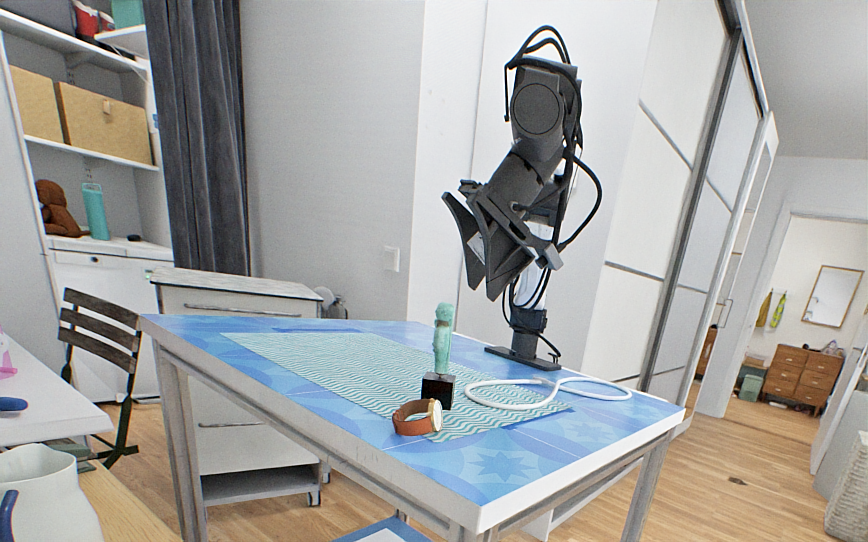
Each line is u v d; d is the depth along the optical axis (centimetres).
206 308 132.1
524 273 87.7
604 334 184.9
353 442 48.0
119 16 184.4
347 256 176.2
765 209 402.3
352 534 134.5
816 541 238.8
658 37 142.5
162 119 167.9
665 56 150.5
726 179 245.8
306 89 167.4
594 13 132.5
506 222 50.0
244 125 190.2
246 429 153.6
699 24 163.9
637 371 238.3
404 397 62.4
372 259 169.1
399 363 79.7
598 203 57.5
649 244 193.6
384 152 154.0
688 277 246.9
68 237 209.4
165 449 201.9
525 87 44.2
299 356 71.8
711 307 304.3
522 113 44.5
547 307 163.2
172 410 83.8
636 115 147.2
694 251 240.1
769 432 446.3
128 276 219.5
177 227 182.0
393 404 58.8
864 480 233.3
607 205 143.2
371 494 199.1
